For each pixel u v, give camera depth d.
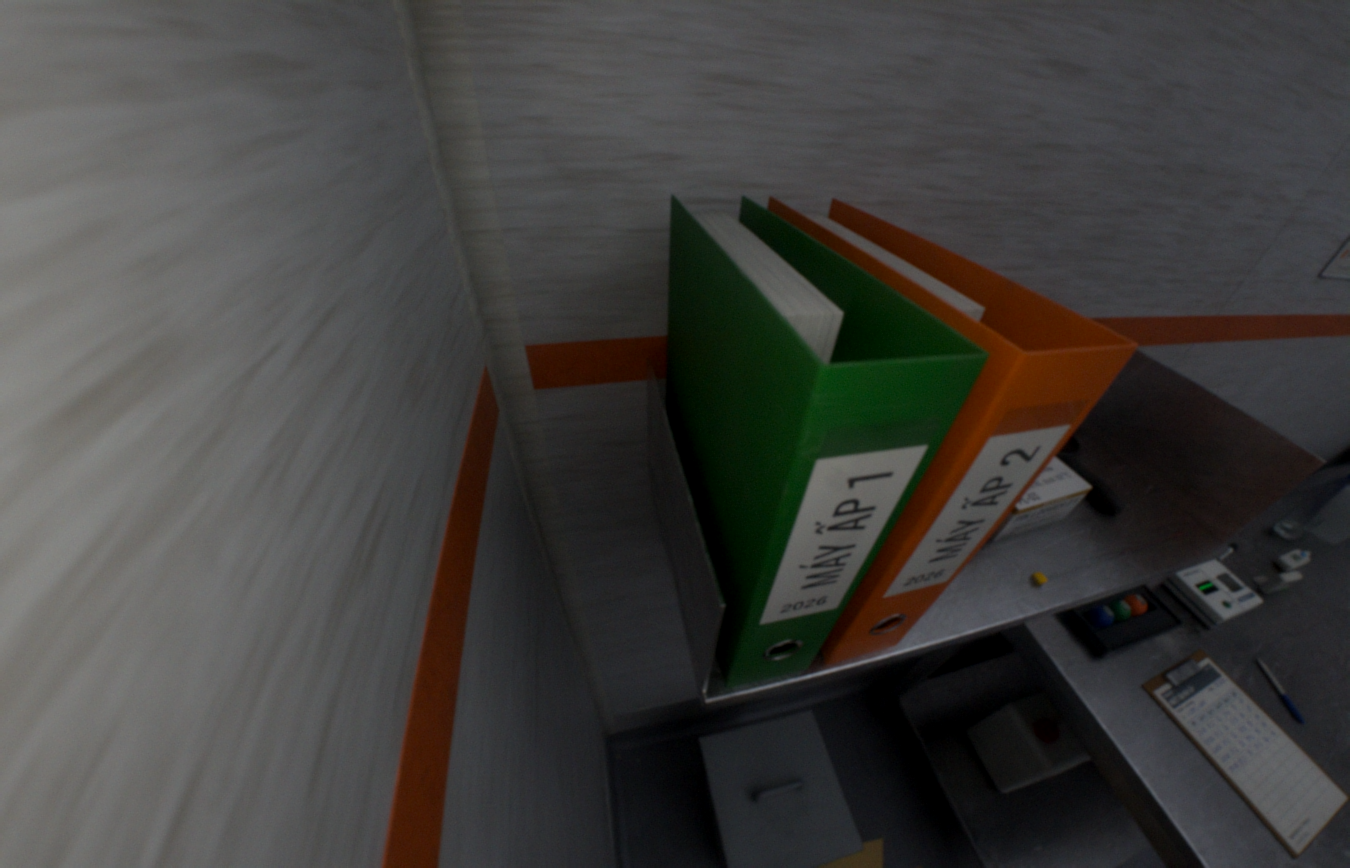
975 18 0.327
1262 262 0.598
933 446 0.198
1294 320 0.724
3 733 0.052
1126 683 0.787
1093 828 1.097
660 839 1.240
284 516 0.126
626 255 0.402
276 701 0.111
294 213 0.142
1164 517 0.532
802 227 0.329
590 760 0.852
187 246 0.098
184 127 0.097
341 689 0.141
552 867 0.396
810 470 0.188
